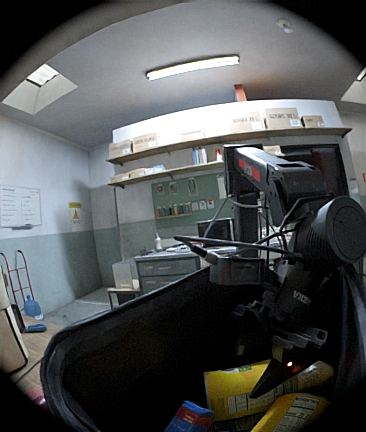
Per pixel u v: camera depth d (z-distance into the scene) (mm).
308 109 2450
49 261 3118
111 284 4523
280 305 196
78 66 1771
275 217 248
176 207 2839
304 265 202
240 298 357
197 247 205
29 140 2725
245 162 374
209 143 2734
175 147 2745
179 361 221
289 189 222
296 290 195
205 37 1688
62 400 75
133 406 152
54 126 3033
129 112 3322
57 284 3201
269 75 2463
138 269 2258
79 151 4224
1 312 308
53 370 88
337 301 249
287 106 2521
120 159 2865
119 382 145
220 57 2083
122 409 140
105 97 2671
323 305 288
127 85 2500
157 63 2122
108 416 124
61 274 3359
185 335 233
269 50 1860
